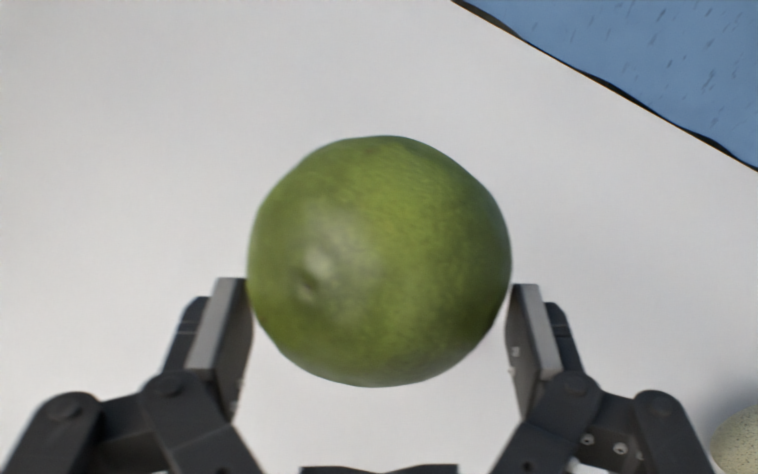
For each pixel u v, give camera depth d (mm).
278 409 408
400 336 147
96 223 428
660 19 448
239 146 460
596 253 473
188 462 112
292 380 414
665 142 512
